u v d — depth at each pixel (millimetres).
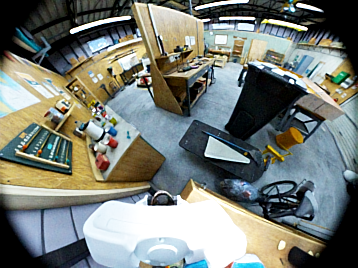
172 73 1134
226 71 2930
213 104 1801
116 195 437
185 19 806
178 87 1827
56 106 386
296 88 212
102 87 2796
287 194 302
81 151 446
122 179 611
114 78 3384
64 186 155
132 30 2419
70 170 234
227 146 924
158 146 1481
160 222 65
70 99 899
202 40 1577
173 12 591
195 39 1350
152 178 1180
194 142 1057
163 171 1219
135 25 2345
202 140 1049
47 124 228
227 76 2599
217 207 87
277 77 282
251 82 560
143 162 818
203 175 1074
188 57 1541
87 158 458
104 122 773
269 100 477
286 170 653
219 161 857
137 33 2759
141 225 58
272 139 1017
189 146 1042
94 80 2543
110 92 3594
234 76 2563
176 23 766
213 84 2323
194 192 241
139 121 1955
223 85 2224
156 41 780
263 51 2140
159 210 88
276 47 1524
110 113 901
